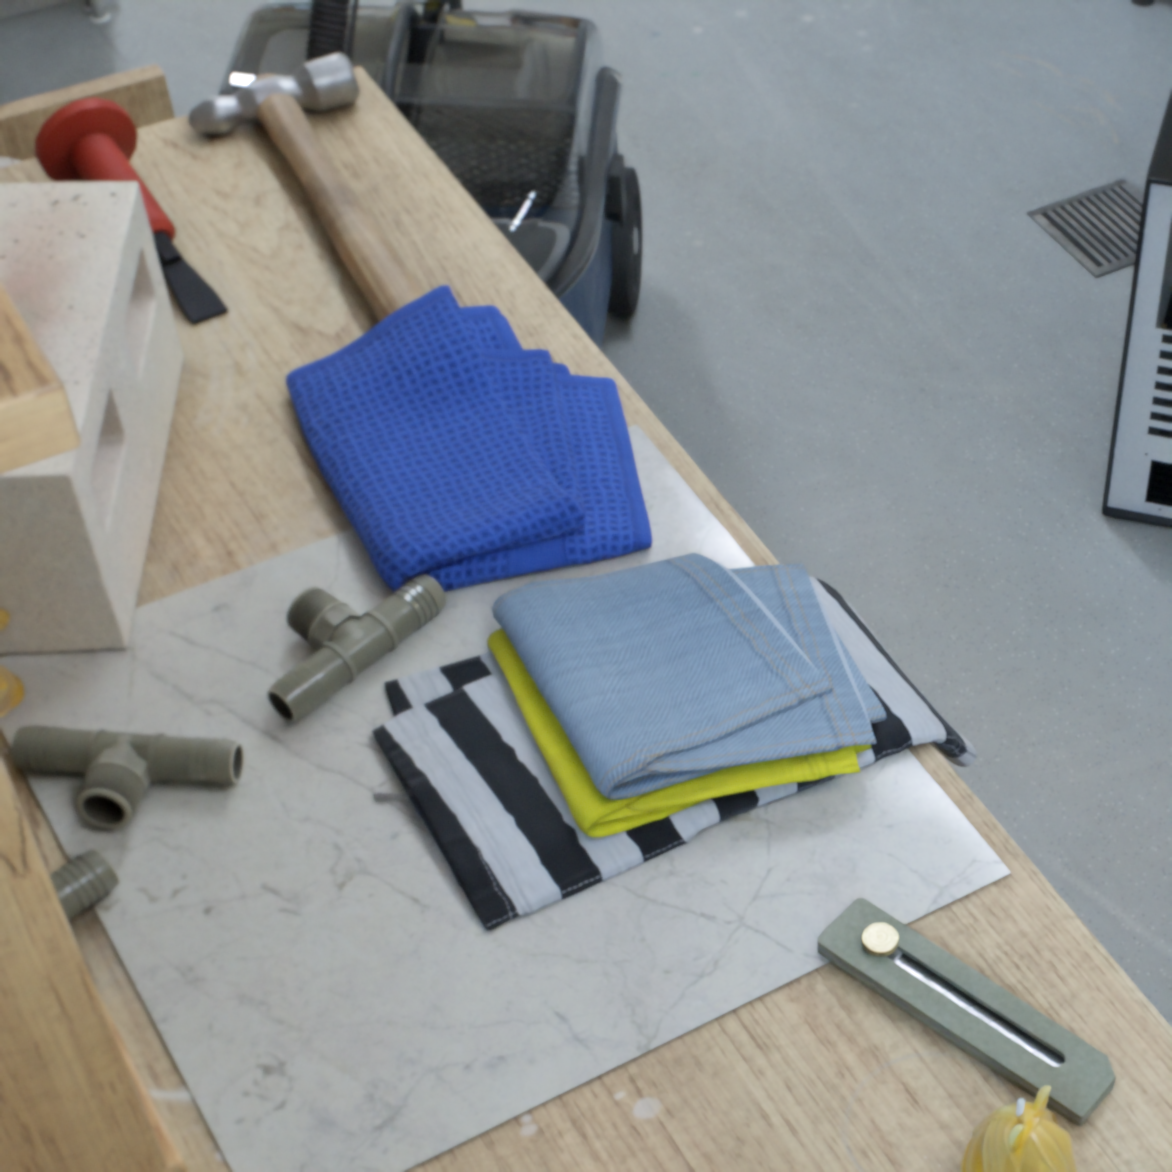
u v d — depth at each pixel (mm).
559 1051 990
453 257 1345
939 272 2765
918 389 2621
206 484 1208
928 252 2789
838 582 2410
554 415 1227
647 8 3102
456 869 1042
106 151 1327
